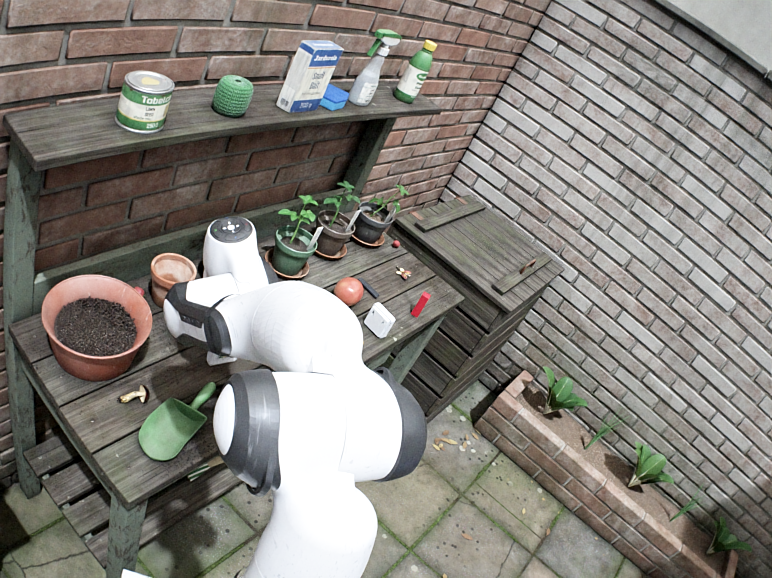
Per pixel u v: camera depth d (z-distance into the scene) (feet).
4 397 4.297
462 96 7.458
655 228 7.533
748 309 7.091
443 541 7.113
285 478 1.734
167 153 4.183
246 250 2.954
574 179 7.977
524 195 8.473
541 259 8.068
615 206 7.773
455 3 5.743
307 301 2.036
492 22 6.587
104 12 2.884
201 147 4.444
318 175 6.162
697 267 7.365
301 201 5.816
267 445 1.691
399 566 6.579
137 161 3.980
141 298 3.906
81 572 4.847
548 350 8.991
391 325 5.183
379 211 6.358
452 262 7.062
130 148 3.083
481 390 9.709
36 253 3.710
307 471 1.758
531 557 7.449
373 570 6.399
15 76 2.688
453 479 7.996
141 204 4.316
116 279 3.909
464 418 9.033
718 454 7.822
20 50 2.605
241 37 3.931
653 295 7.822
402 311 5.685
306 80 4.059
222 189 5.021
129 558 3.901
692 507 7.837
